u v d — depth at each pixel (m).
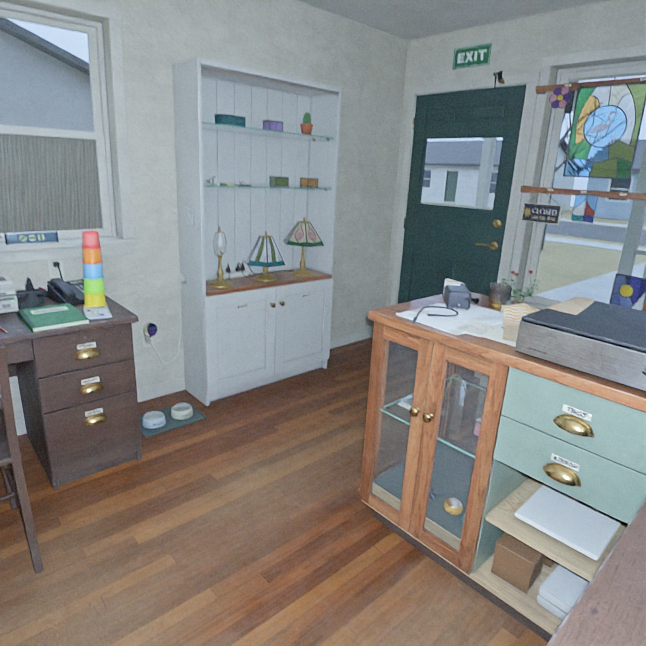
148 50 2.380
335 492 2.106
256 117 2.867
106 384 2.040
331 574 1.662
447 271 3.694
